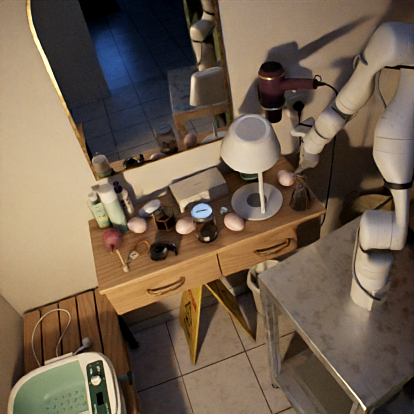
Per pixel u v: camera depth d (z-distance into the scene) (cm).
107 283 138.2
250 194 155.6
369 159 191.9
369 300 110.1
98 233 155.7
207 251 141.5
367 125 177.2
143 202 164.1
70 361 142.7
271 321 141.6
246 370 193.8
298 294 120.2
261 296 133.9
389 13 144.1
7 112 124.1
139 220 149.1
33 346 167.8
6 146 131.1
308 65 148.1
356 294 112.2
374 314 111.7
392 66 84.1
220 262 149.4
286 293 121.0
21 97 122.7
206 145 156.9
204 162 161.9
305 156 128.5
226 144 131.9
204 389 190.3
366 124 176.6
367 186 204.4
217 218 151.8
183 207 155.3
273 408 179.3
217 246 142.4
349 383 99.7
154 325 218.4
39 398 145.8
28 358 164.0
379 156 89.2
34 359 163.3
